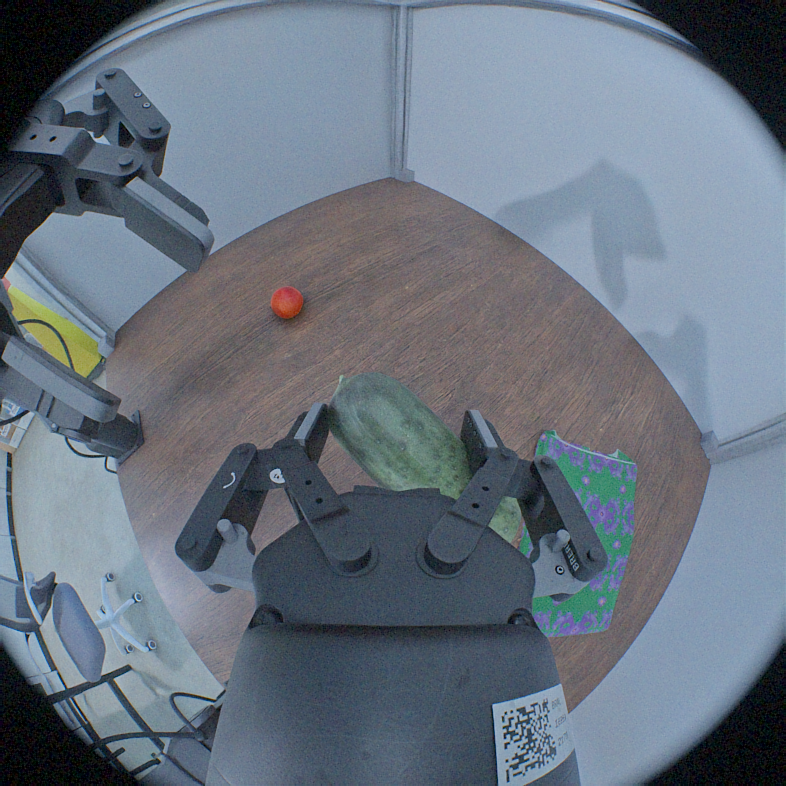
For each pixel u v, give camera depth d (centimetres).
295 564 5.8
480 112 33.8
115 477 93.1
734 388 22.4
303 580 5.4
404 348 39.3
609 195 28.6
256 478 9.8
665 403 36.2
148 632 60.2
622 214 29.0
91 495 86.0
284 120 34.5
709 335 24.9
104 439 25.1
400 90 37.3
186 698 45.6
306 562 5.9
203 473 31.2
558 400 36.2
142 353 39.6
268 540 28.2
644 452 32.4
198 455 32.2
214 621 22.5
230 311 42.8
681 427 34.0
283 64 21.3
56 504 76.7
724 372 24.0
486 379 37.4
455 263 47.6
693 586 16.5
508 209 50.1
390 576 5.7
